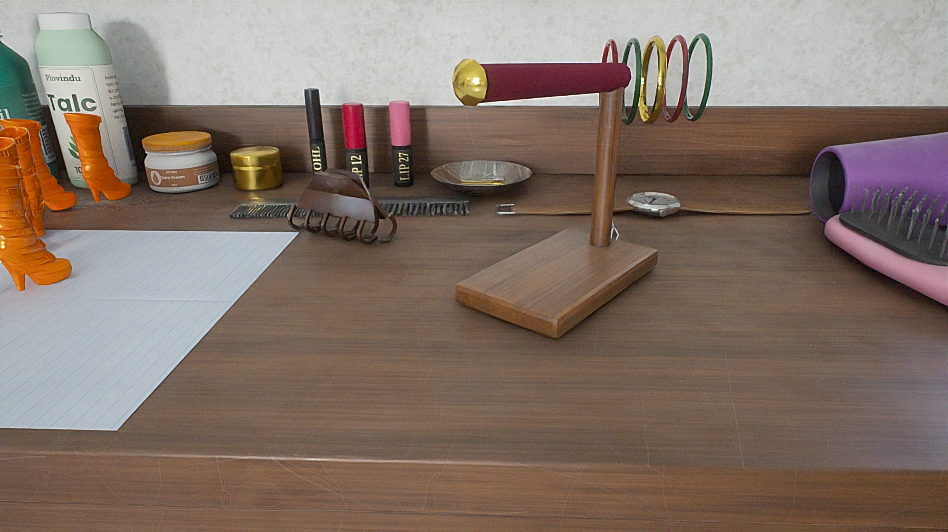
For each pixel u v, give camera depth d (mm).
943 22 503
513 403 231
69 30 467
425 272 347
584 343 272
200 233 408
